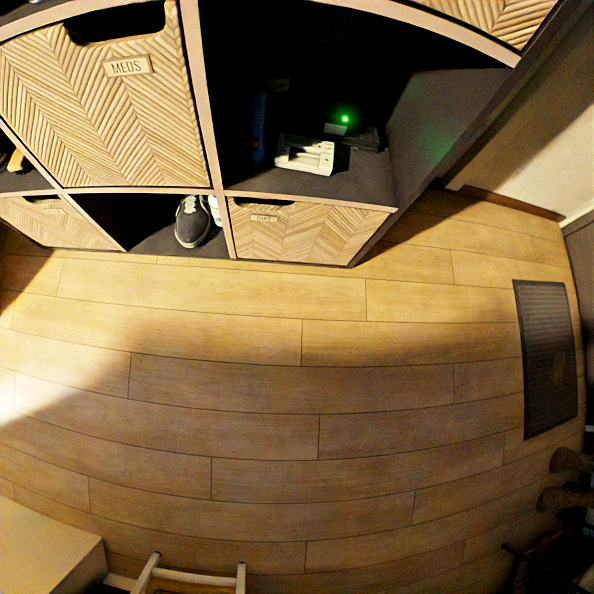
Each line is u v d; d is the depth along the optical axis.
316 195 0.456
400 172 0.460
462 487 0.628
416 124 0.396
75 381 0.612
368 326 0.754
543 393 0.737
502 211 0.959
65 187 0.412
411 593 0.495
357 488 0.614
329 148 0.461
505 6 0.128
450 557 0.544
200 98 0.264
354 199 0.463
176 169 0.386
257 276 0.762
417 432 0.675
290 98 0.527
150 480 0.563
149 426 0.609
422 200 0.911
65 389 0.600
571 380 0.765
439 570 0.526
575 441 0.691
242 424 0.641
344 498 0.603
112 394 0.619
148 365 0.656
